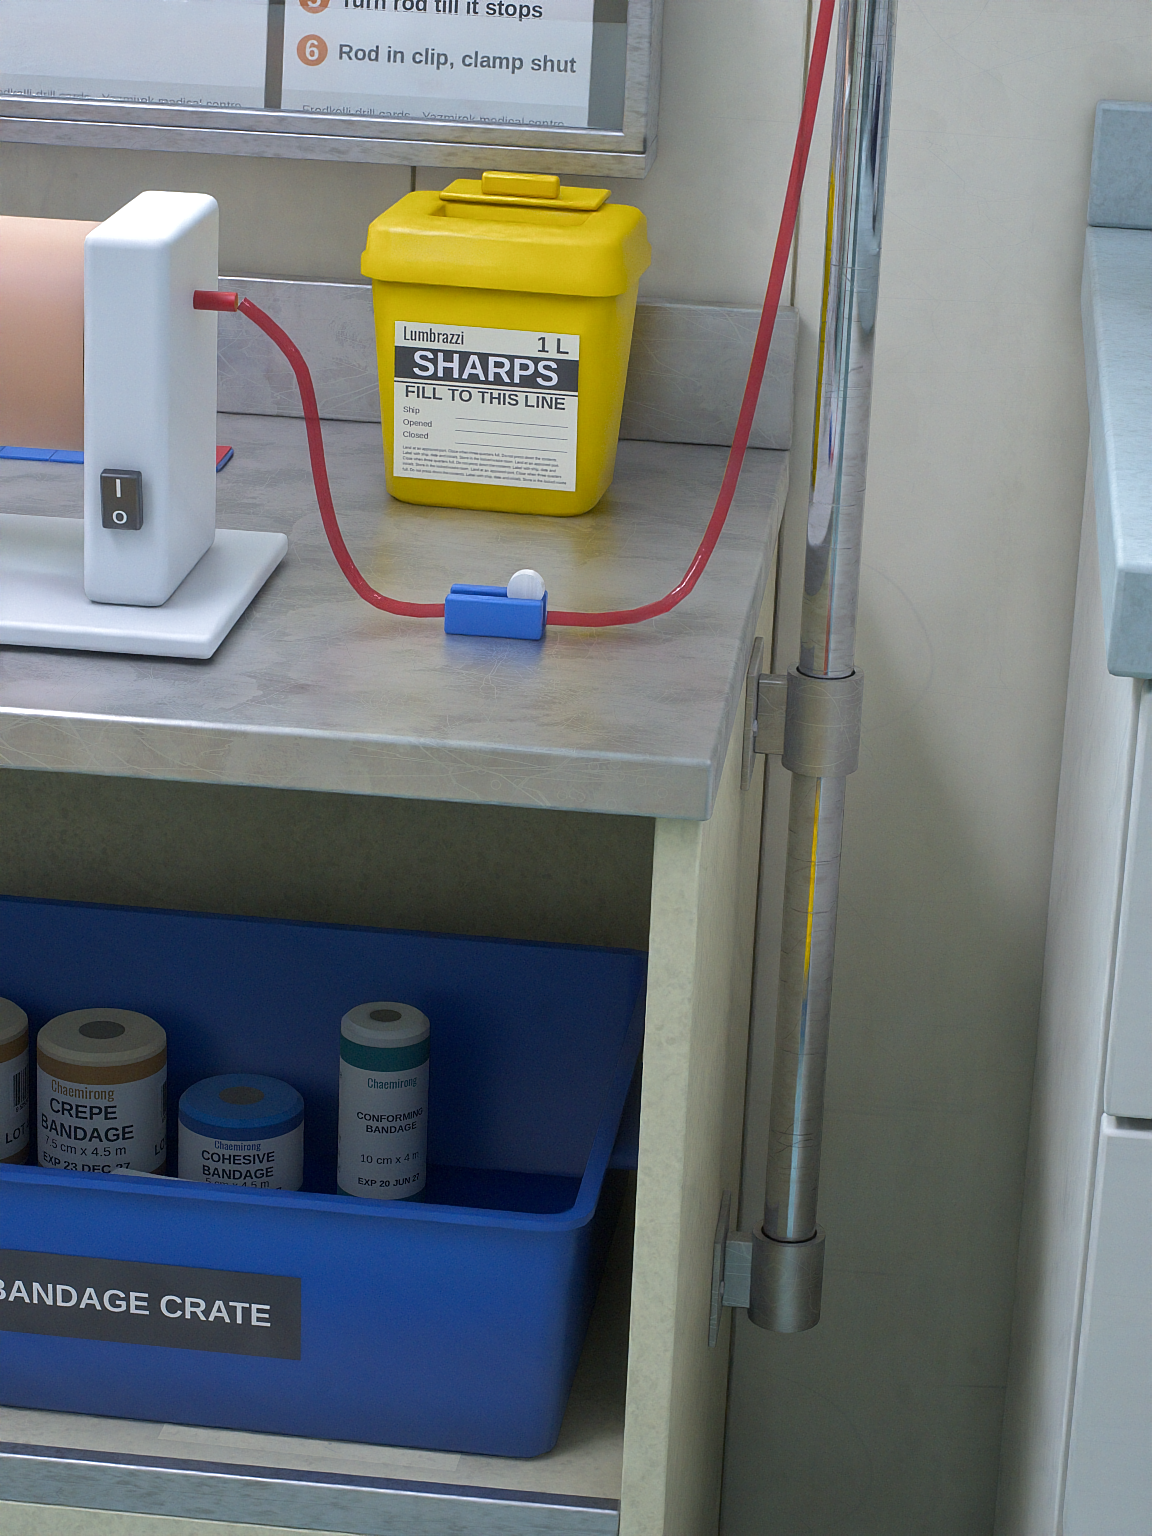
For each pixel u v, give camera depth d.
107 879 1.971
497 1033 1.858
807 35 1.814
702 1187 1.627
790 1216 1.779
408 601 1.586
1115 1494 1.355
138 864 1.966
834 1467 2.057
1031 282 1.837
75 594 1.531
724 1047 1.730
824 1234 1.793
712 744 1.424
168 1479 1.544
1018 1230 2.000
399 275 1.686
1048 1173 1.675
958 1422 2.040
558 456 1.709
